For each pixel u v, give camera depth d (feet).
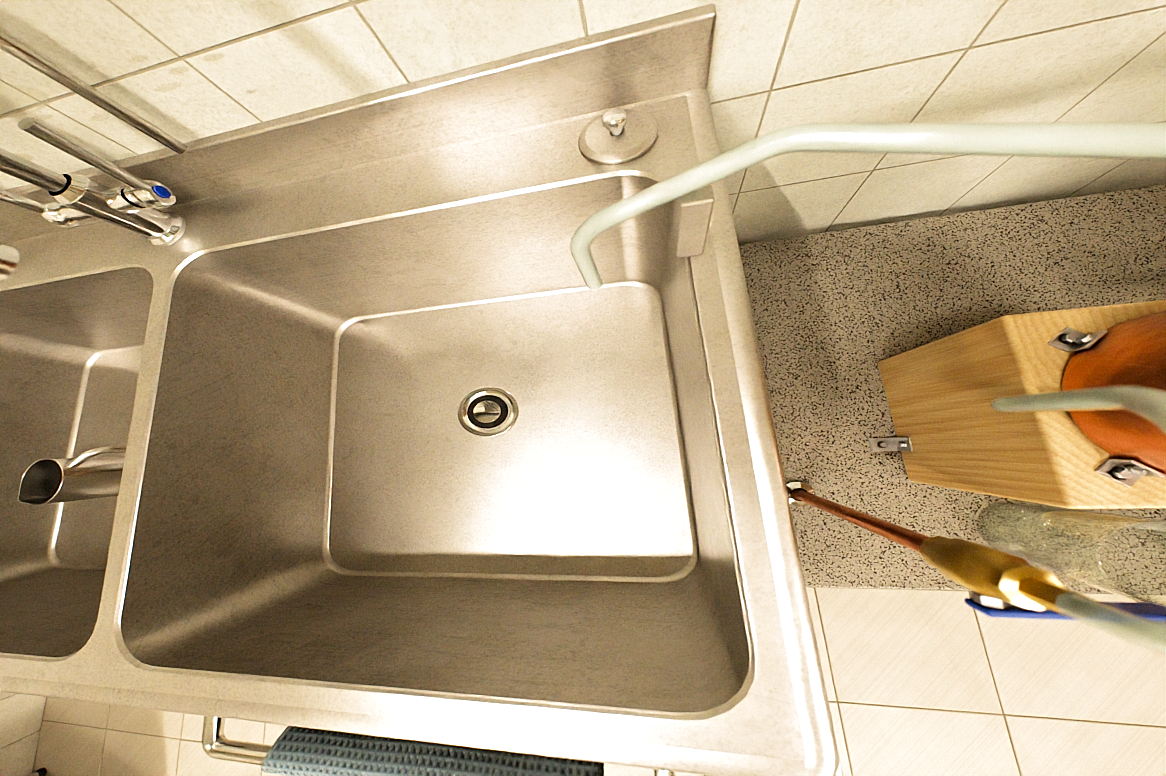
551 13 0.911
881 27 0.980
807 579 1.575
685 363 1.237
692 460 1.350
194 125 1.167
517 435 1.731
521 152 1.177
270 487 1.629
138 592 1.208
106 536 2.119
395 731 0.915
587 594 1.414
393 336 1.977
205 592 1.367
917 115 1.263
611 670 0.968
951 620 3.031
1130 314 0.988
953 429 1.282
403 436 1.852
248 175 1.332
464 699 0.903
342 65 1.009
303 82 1.050
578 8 0.904
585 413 1.684
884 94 1.177
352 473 1.871
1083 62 1.104
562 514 1.620
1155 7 0.965
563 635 1.144
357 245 1.395
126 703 1.084
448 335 1.909
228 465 1.493
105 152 1.251
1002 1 0.934
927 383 1.376
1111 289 1.550
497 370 1.815
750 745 0.769
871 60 1.067
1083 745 2.740
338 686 0.976
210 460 1.439
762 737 0.768
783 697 0.773
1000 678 2.904
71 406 2.332
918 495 1.552
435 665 1.033
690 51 0.980
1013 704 2.861
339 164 1.302
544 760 0.922
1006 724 2.851
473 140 1.224
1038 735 2.799
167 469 1.317
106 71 0.994
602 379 1.698
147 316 1.935
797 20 0.954
